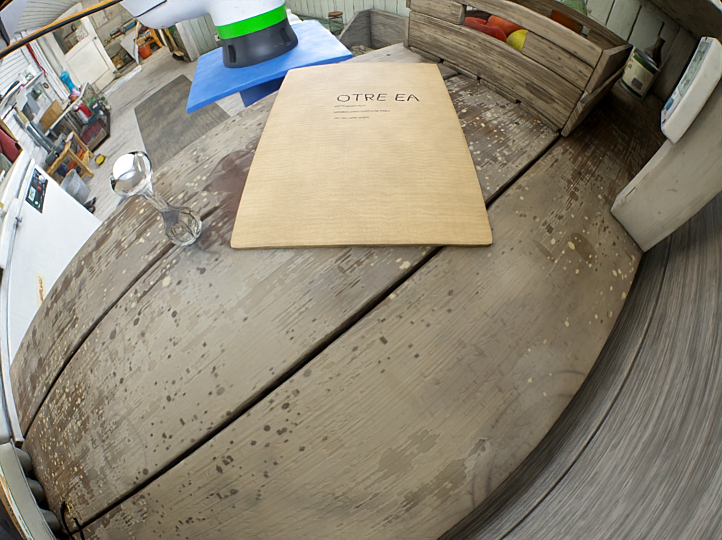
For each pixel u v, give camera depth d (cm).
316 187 22.9
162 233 22.8
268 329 19.1
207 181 24.7
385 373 17.7
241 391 17.5
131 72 268.0
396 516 13.9
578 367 16.7
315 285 20.1
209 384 17.6
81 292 21.0
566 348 17.3
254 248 21.3
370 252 20.9
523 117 26.9
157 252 22.0
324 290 19.9
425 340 18.3
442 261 20.4
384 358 18.0
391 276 20.1
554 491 12.1
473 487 14.3
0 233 25.9
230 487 14.7
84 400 16.6
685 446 5.0
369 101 27.4
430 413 16.5
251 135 26.9
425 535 13.1
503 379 17.0
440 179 22.7
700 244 12.4
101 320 20.2
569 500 10.2
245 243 21.2
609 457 10.3
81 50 173.1
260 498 14.5
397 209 21.7
